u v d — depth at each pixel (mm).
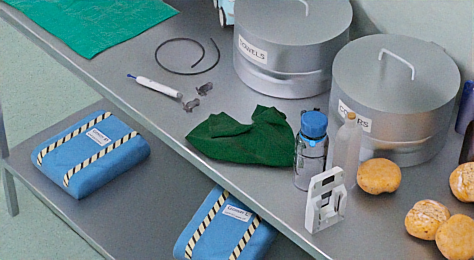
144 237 2837
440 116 2129
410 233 2038
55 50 2454
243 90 2362
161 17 2555
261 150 2190
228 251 2720
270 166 2181
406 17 2356
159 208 2919
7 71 3739
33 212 3233
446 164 2202
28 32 2516
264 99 2341
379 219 2078
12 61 3783
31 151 3074
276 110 2277
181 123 2273
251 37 2272
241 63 2349
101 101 3251
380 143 2141
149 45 2475
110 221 2877
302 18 2293
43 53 3823
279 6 2323
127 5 2588
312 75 2302
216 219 2799
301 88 2322
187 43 2485
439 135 2170
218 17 2567
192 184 2993
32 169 3019
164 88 2334
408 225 2034
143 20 2545
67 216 2886
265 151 2184
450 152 2230
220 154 2182
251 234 2760
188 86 2367
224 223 2790
